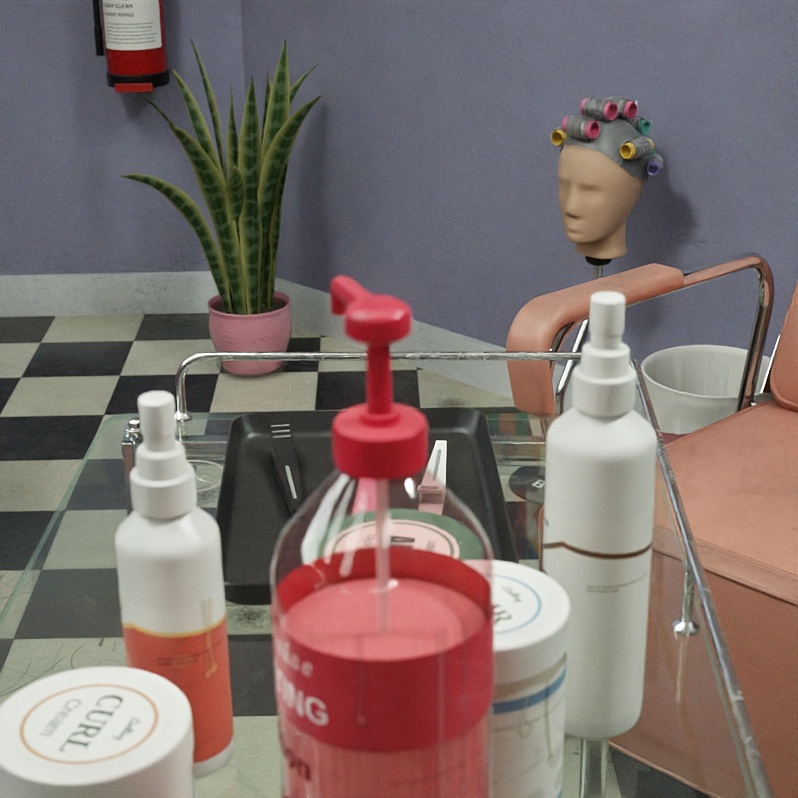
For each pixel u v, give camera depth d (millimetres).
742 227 2885
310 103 3238
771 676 1774
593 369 717
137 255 3943
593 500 725
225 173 3506
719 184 2893
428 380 3533
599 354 714
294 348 3739
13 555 2767
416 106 3389
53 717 675
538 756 683
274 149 3328
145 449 703
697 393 2897
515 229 3289
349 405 3401
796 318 2293
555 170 3164
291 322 3558
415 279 3552
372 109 3489
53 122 3803
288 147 3335
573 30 3027
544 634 660
